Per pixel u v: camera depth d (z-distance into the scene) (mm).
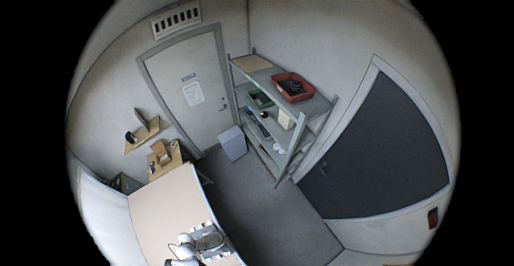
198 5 552
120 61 442
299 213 1701
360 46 370
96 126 480
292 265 1170
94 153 522
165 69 876
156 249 589
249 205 1796
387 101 391
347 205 964
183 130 1546
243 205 1793
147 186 1025
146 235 655
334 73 602
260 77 875
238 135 1775
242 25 980
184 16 569
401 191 384
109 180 902
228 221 1629
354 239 927
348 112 643
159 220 824
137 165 1306
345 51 461
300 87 794
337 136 814
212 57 1104
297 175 1742
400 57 211
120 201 680
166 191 1034
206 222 907
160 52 720
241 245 1403
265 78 866
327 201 1298
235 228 1568
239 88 1392
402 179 380
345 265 767
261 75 893
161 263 486
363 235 765
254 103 1218
